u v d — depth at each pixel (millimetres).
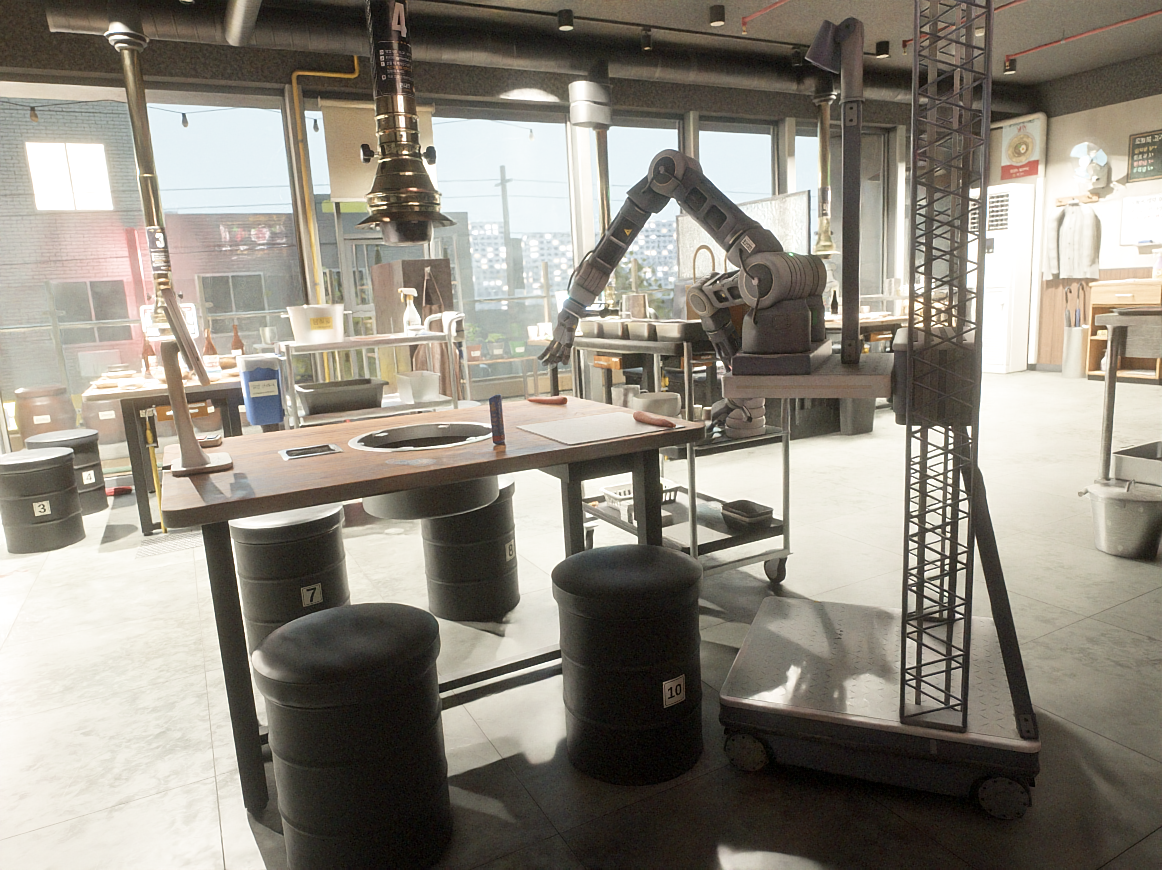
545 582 2898
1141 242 6854
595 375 6231
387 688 1355
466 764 1796
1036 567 2773
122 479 4881
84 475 4233
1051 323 7717
